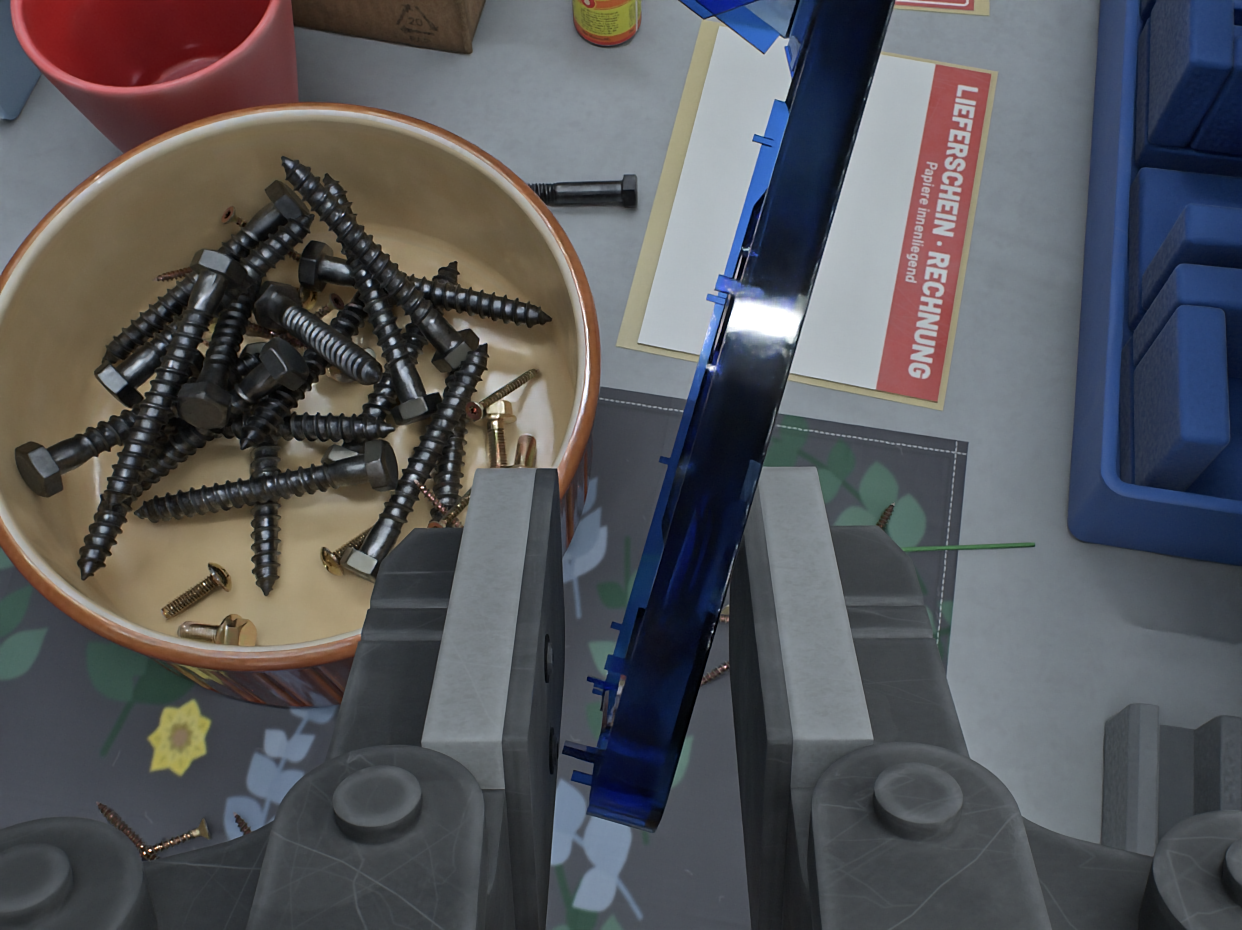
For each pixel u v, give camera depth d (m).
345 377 0.589
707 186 0.642
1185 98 0.593
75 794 0.540
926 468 0.590
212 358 0.552
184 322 0.540
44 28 0.579
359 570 0.546
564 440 0.500
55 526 0.540
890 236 0.631
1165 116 0.605
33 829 0.081
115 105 0.556
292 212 0.574
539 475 0.117
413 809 0.080
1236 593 0.569
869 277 0.623
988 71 0.667
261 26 0.559
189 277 0.580
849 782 0.084
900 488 0.586
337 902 0.076
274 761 0.544
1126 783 0.509
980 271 0.626
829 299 0.619
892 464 0.590
